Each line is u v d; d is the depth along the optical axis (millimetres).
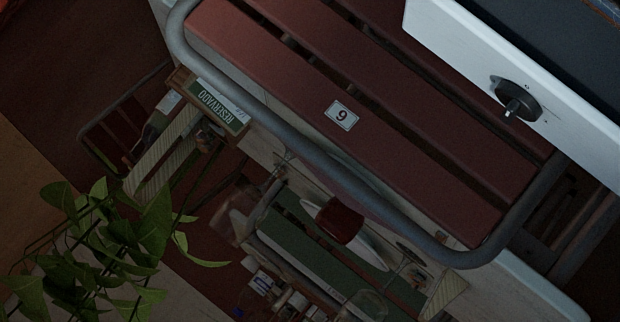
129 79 6076
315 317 4212
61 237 6791
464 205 1599
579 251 2012
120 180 5463
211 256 6769
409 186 1599
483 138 1630
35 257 5278
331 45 1648
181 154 2459
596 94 1088
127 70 5964
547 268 2017
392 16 1670
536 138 1639
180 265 6761
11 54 4874
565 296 1943
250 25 1644
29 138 5457
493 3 1103
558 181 4467
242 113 2238
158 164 6856
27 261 6602
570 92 1065
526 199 1606
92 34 5283
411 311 6712
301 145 1596
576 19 1100
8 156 5382
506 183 1615
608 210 2022
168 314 6717
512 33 1098
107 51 5569
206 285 6742
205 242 6782
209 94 2215
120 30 5532
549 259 2019
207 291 6737
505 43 1073
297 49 5397
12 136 5271
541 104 1110
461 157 1619
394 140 1616
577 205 4550
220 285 6742
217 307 6722
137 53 5925
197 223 6800
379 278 3094
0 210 5738
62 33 5001
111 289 6741
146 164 2319
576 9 1101
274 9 1655
